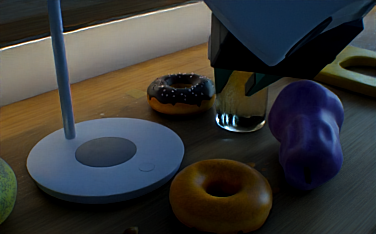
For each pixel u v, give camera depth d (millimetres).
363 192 496
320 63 361
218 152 582
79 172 510
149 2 781
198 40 1002
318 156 468
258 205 420
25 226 451
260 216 419
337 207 473
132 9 761
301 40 239
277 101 546
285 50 236
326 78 777
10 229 446
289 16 237
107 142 573
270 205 435
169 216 466
